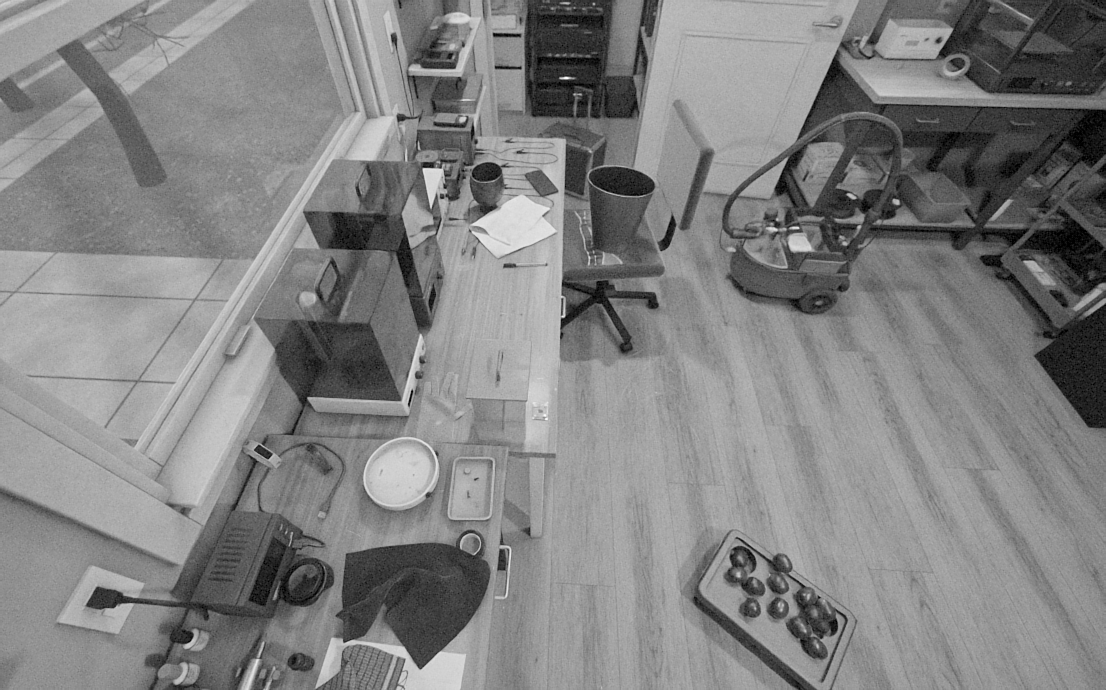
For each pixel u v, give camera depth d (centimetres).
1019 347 229.5
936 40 226.3
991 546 171.4
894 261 268.6
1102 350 198.0
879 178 282.3
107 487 67.6
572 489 184.5
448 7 247.9
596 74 352.8
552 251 159.7
